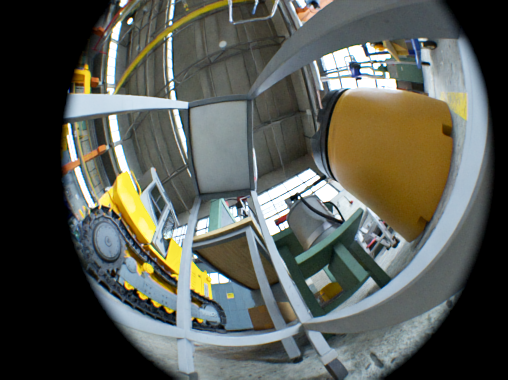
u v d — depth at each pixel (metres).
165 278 0.673
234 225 0.720
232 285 3.232
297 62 0.110
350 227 0.361
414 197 0.233
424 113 0.174
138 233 0.623
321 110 1.003
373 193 0.551
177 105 0.293
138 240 0.621
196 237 0.647
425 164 0.179
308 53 0.084
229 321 1.513
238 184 0.622
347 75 4.000
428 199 0.140
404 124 0.309
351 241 0.449
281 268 0.262
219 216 0.911
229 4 0.267
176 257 1.650
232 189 0.618
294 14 3.366
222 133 0.526
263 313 0.368
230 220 1.159
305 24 0.060
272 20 6.772
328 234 0.391
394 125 0.374
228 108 0.503
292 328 0.088
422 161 0.198
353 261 0.260
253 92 0.325
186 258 0.212
